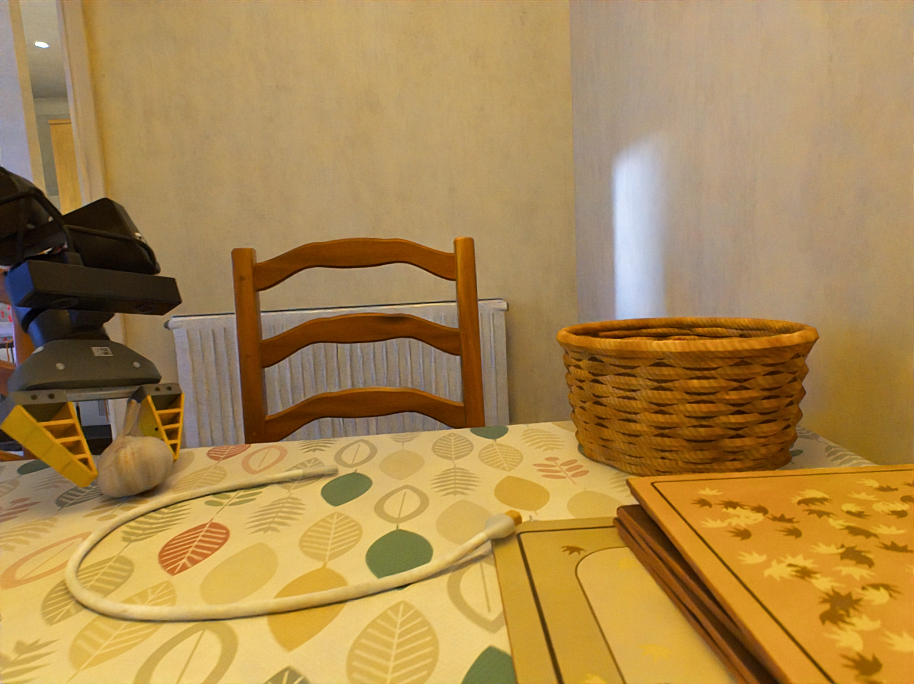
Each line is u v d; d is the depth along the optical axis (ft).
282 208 5.357
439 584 1.001
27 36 10.707
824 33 1.882
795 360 1.370
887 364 1.693
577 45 5.006
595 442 1.572
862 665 0.583
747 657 0.677
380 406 3.237
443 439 1.873
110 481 1.440
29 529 1.338
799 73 2.020
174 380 5.523
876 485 1.038
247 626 0.907
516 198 5.409
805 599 0.701
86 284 1.504
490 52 5.243
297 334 3.174
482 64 5.253
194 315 5.210
